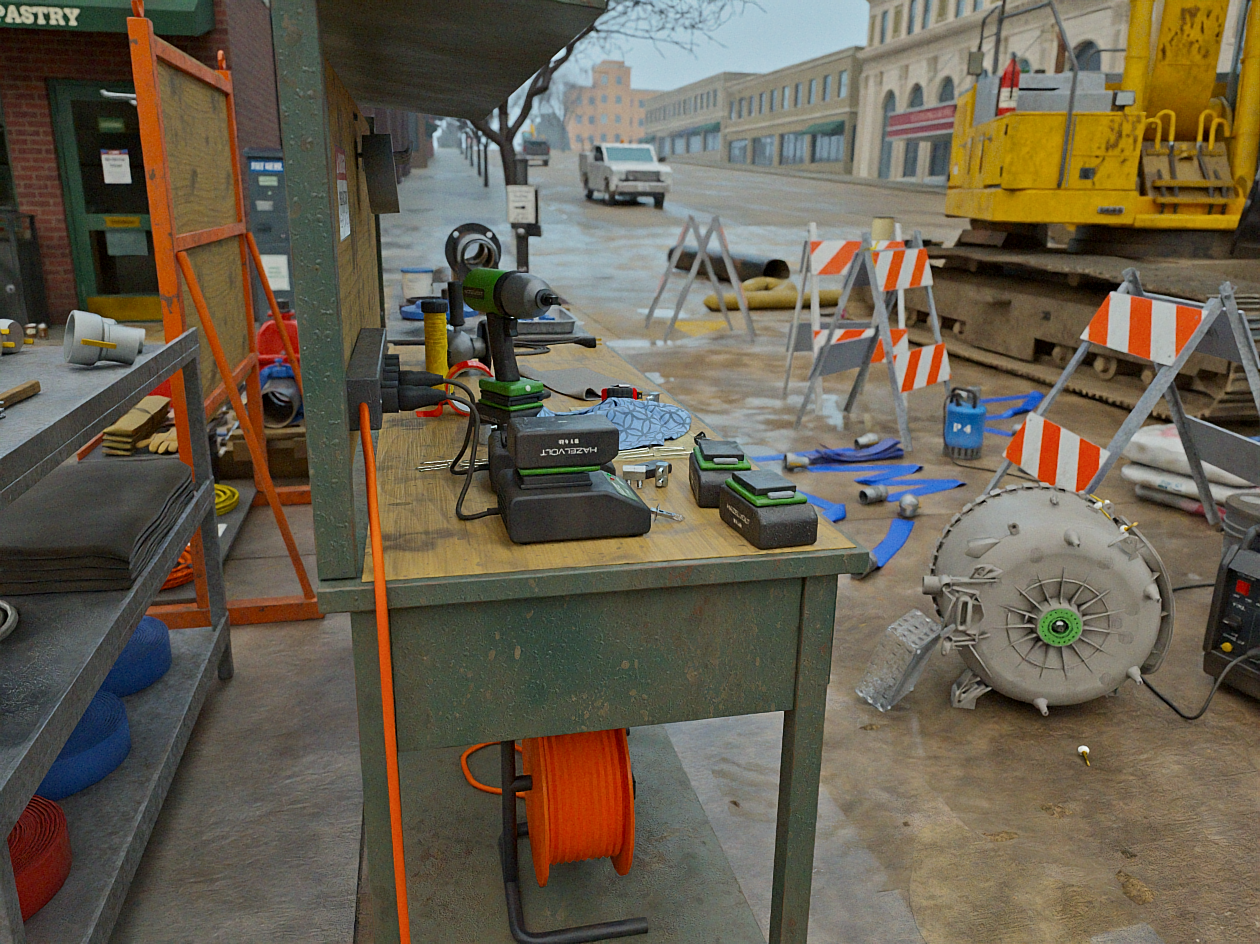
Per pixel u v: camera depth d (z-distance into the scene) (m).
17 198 8.561
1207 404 5.664
